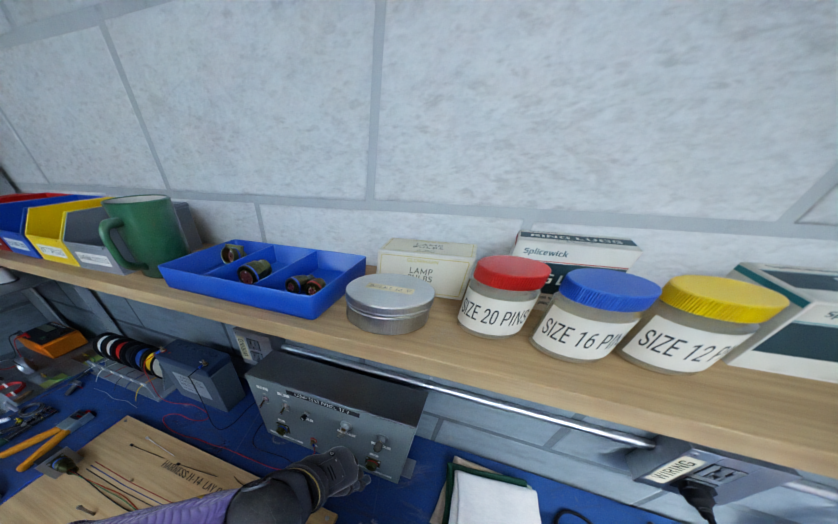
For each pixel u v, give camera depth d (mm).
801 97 196
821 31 179
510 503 491
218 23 303
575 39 218
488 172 293
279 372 515
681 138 229
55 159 549
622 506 515
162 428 678
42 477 564
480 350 242
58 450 558
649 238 276
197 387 680
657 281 295
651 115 227
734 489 363
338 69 288
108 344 799
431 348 246
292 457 609
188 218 462
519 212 305
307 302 272
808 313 183
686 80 210
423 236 361
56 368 968
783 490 388
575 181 271
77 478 560
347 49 275
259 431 666
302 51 290
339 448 377
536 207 296
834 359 194
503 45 234
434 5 235
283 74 309
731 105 210
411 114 287
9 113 519
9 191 651
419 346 249
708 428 177
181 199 487
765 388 200
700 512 359
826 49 182
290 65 302
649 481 411
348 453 379
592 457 489
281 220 431
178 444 620
